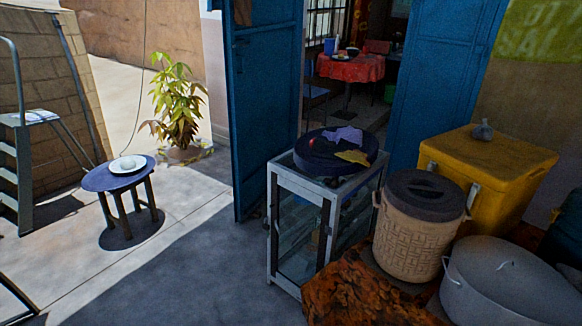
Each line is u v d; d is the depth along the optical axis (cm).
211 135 378.0
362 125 393.2
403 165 252.7
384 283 122.5
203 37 324.2
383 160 170.5
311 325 156.2
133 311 183.1
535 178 132.6
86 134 288.6
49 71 251.9
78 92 265.8
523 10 177.3
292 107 285.9
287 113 283.8
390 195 115.9
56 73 256.1
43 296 192.2
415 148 241.9
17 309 187.4
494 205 119.8
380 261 128.3
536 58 181.5
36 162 263.3
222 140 369.9
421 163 142.7
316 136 176.5
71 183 290.1
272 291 199.6
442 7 197.0
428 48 210.6
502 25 184.0
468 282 98.7
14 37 234.0
